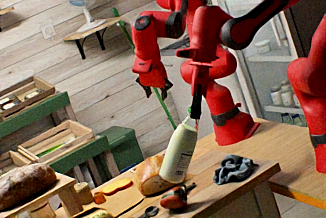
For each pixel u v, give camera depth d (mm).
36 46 4603
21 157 3974
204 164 2705
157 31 2571
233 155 2533
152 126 5074
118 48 4907
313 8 3708
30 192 2418
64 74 4714
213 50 2270
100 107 4861
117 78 4915
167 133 5140
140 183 2579
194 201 2404
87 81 4802
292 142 2799
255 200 2485
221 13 2273
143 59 2571
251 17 2188
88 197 2745
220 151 3000
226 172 2491
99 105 4856
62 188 2436
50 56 4657
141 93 5016
